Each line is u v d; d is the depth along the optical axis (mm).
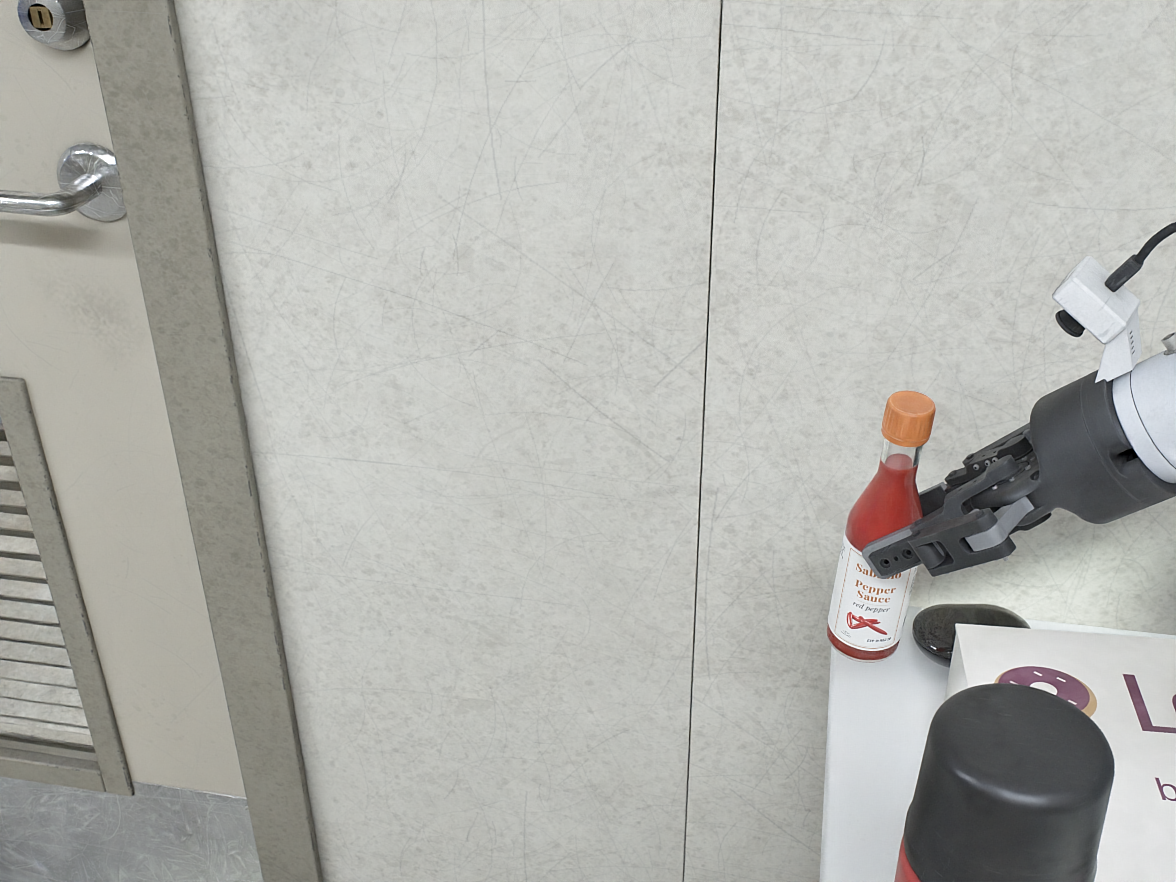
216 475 1089
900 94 828
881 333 915
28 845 1553
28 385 1190
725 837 1206
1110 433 627
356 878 1347
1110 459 629
